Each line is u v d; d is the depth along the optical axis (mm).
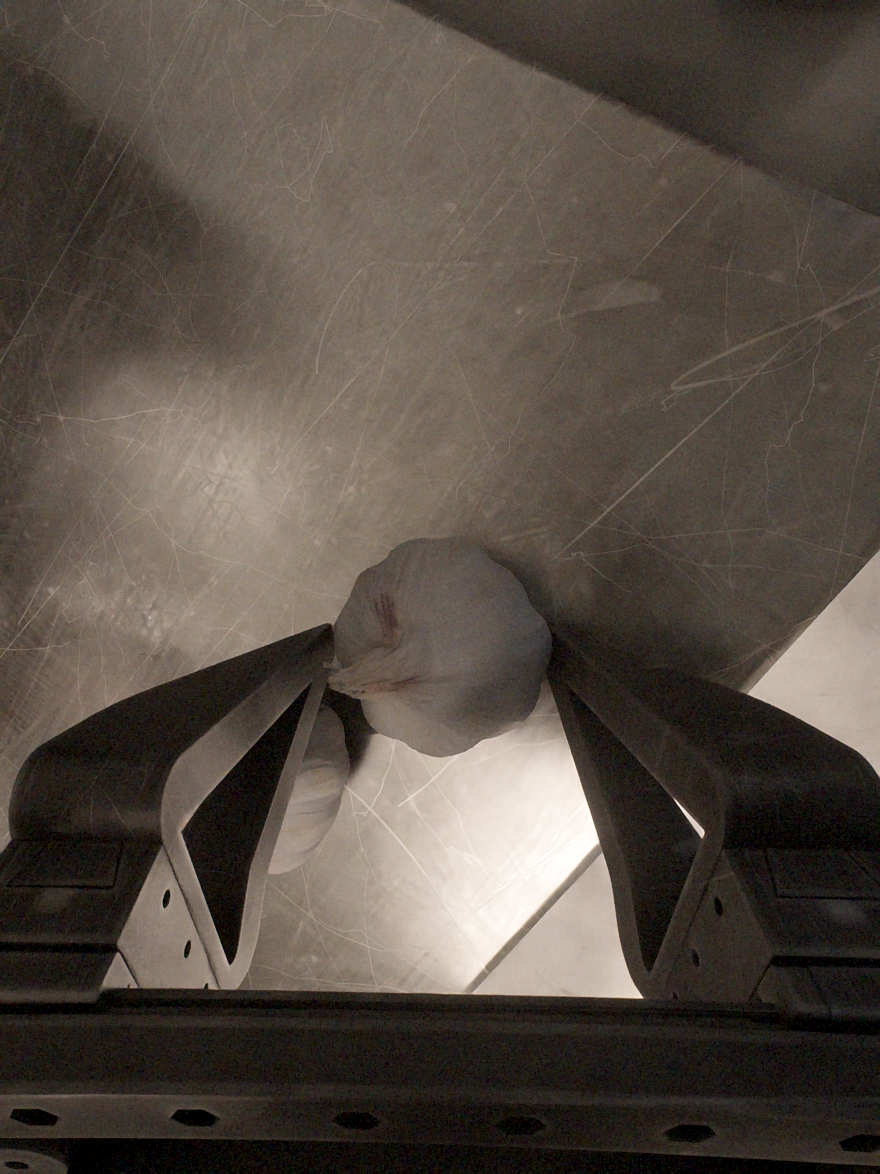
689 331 135
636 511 141
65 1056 54
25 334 204
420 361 157
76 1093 52
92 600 202
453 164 150
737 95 214
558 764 152
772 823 68
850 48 176
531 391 148
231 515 180
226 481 180
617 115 137
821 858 67
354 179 159
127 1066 53
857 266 123
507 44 267
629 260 138
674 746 79
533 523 150
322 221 163
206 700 93
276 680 108
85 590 203
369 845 172
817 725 245
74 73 188
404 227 156
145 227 184
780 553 132
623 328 139
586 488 145
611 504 143
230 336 176
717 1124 51
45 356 201
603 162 138
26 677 215
